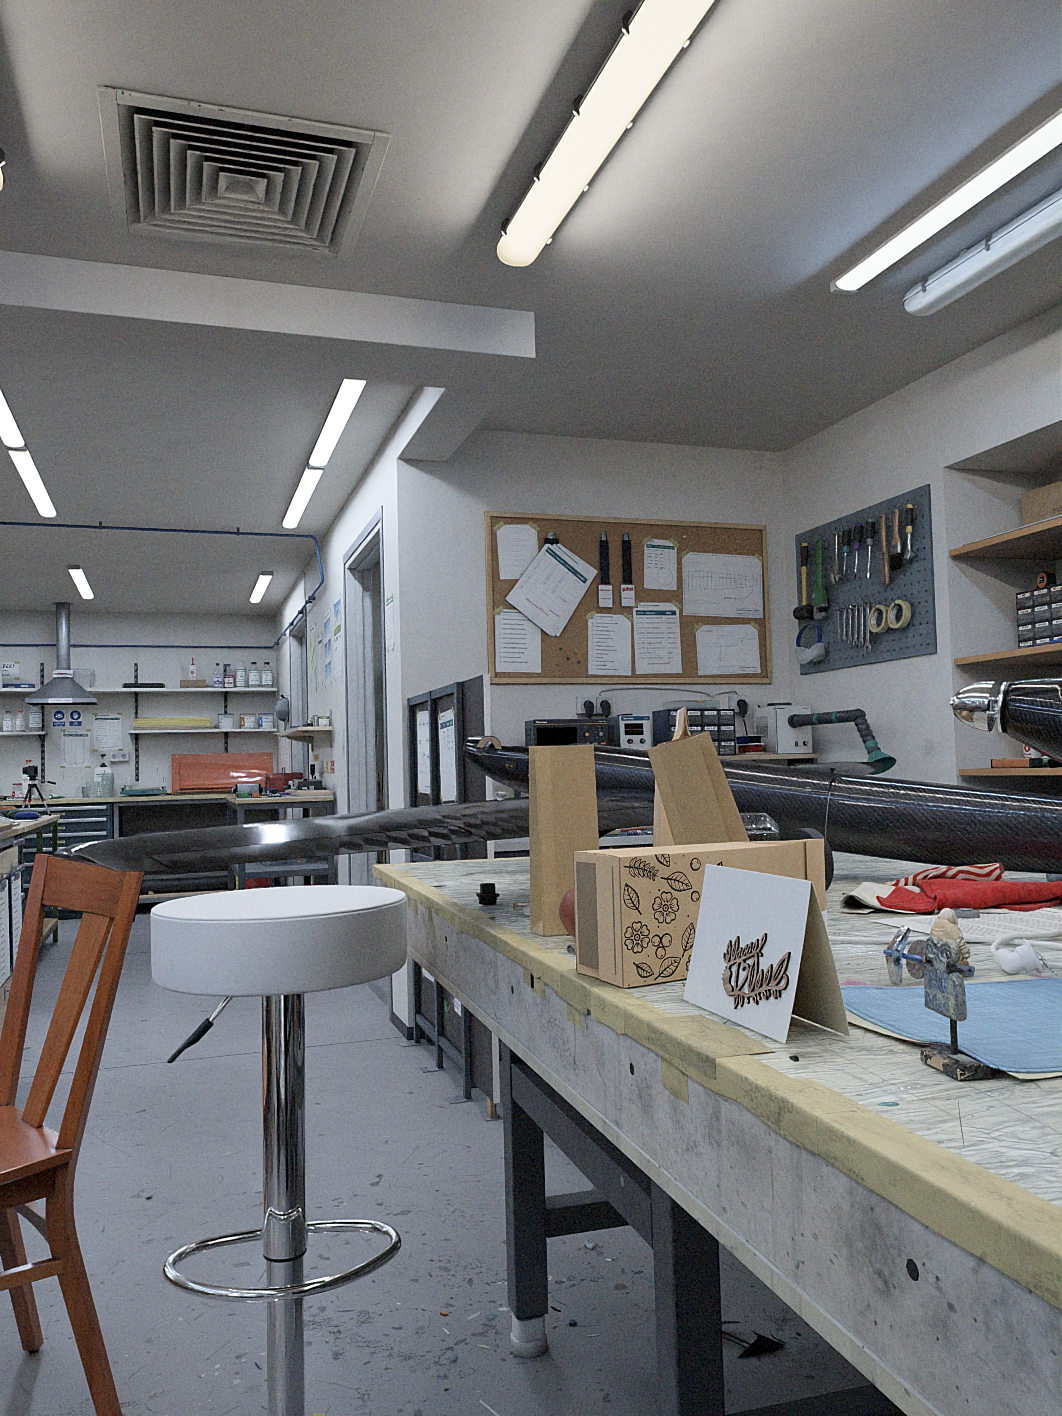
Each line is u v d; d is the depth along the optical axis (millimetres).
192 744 8986
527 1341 1892
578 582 4408
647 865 897
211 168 2427
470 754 1999
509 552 4334
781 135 2359
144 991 5201
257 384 3773
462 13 1954
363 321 3064
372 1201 2589
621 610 4475
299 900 1450
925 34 2047
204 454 4578
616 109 2099
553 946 1100
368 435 4375
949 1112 557
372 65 2090
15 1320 2073
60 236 2717
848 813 1590
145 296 2882
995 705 890
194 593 8050
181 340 3029
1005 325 3434
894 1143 513
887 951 866
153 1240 2409
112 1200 2643
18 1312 1935
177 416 4087
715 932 812
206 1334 1999
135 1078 3704
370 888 1592
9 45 2013
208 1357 1920
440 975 1486
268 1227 1456
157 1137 3092
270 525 5913
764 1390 1775
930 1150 503
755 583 4679
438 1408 1748
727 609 4630
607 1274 2188
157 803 8170
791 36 2040
